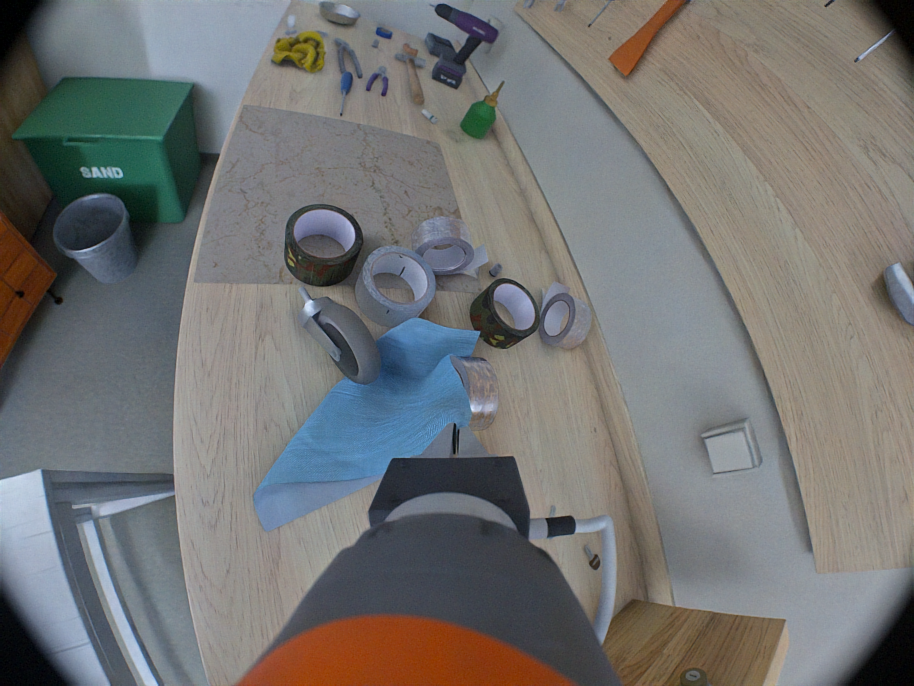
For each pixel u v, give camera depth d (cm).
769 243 30.9
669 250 46.5
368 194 51.5
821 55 20.1
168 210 103.7
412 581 6.4
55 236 63.3
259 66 53.1
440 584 6.3
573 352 59.6
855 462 20.9
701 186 38.3
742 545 32.8
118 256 82.7
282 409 32.3
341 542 29.2
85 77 64.5
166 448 81.5
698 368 42.5
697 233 42.0
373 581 6.5
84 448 65.9
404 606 5.5
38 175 68.6
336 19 75.1
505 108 82.7
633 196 51.7
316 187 46.9
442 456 20.1
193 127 103.6
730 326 38.2
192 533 22.5
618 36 45.9
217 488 25.6
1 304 46.9
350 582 6.6
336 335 32.0
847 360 22.9
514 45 77.0
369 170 54.2
